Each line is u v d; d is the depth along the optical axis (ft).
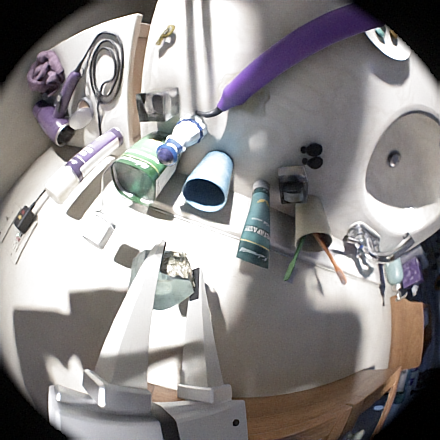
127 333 0.170
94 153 0.741
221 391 0.203
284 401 0.435
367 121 0.442
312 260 1.062
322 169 0.781
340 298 1.011
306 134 0.653
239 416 0.170
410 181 0.775
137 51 0.483
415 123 0.341
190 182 0.840
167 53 0.417
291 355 0.700
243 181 1.026
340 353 0.735
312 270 1.081
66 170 0.585
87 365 0.385
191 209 0.976
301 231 0.837
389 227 0.915
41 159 0.871
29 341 0.245
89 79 0.507
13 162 0.514
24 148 0.602
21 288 0.380
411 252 1.126
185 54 0.426
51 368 0.244
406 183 0.826
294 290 0.953
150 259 0.322
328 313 0.913
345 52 0.221
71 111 0.709
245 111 0.648
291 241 1.069
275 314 0.834
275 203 1.112
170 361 0.563
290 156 0.788
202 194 0.918
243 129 0.734
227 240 1.020
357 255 1.075
